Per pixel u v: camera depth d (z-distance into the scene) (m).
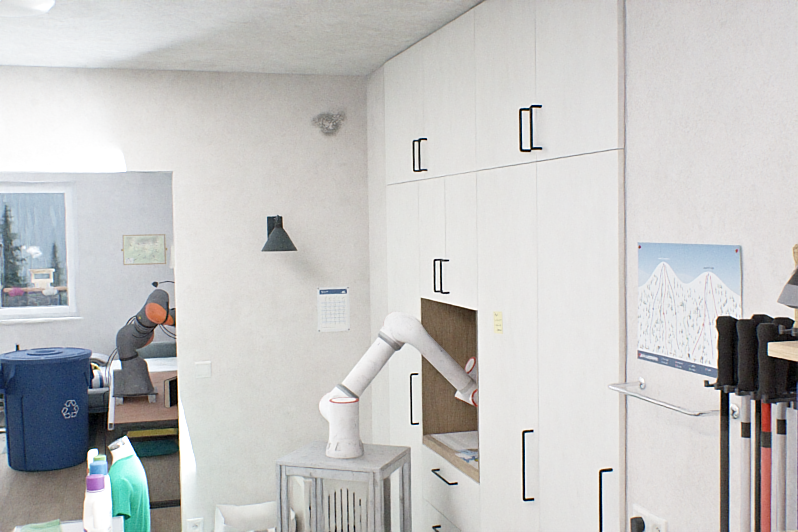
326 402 3.815
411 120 4.185
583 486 2.705
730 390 1.810
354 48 4.216
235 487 4.899
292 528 4.653
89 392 7.991
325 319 4.987
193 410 4.822
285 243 4.714
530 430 3.022
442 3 3.375
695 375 2.194
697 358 2.179
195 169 4.773
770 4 1.906
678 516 2.279
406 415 4.392
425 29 3.825
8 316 10.093
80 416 7.345
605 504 2.583
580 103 2.655
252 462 4.918
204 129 4.777
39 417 7.133
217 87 4.786
